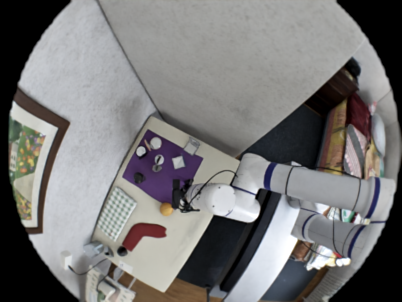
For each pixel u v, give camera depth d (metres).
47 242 0.317
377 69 0.651
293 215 0.913
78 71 0.329
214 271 1.358
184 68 0.419
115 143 0.723
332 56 0.156
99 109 0.512
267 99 0.369
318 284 1.146
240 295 0.777
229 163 0.863
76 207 0.556
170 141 0.887
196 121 0.816
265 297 1.232
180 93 0.593
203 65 0.370
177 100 0.674
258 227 1.174
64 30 0.181
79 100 0.394
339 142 1.161
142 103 0.793
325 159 1.303
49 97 0.264
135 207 0.808
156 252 0.752
